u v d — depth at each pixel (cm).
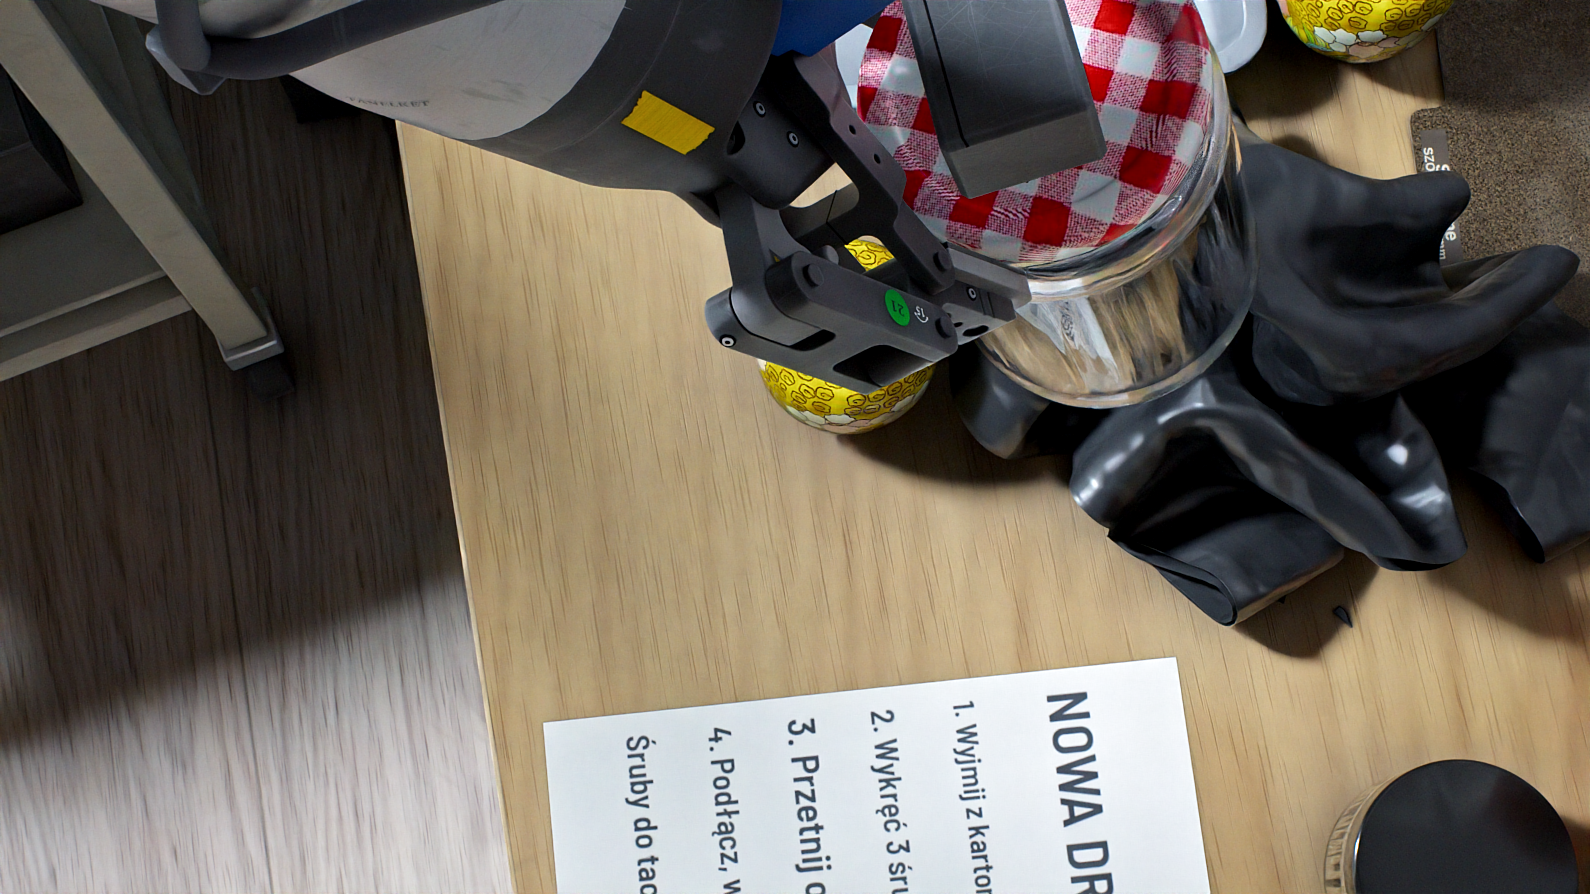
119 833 150.5
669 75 45.7
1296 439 72.9
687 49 45.6
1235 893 76.4
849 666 77.8
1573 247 81.2
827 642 78.0
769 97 50.2
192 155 160.6
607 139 46.4
